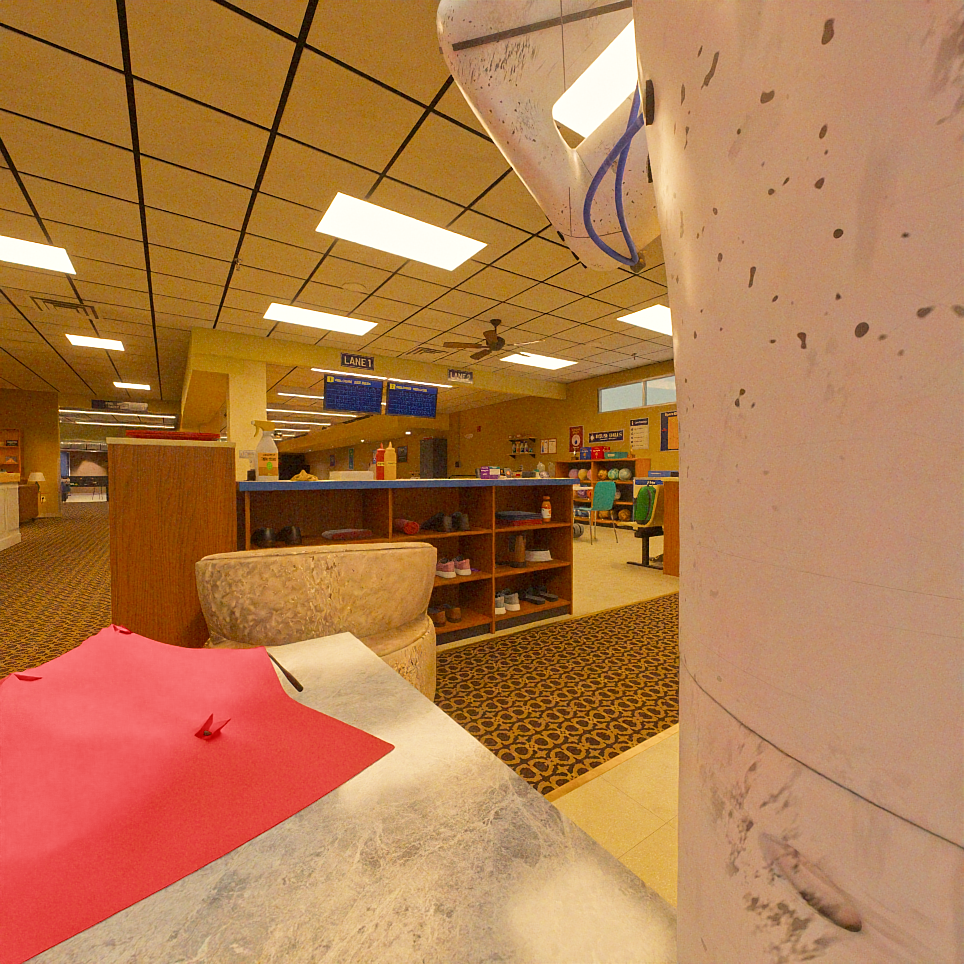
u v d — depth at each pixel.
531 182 0.305
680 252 0.069
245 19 1.823
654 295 4.642
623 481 8.053
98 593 3.566
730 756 0.060
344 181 2.831
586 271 4.093
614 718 1.735
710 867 0.065
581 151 0.309
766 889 0.054
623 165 0.268
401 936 0.184
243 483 1.860
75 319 5.347
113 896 0.201
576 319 5.362
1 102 2.228
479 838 0.234
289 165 2.684
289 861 0.220
